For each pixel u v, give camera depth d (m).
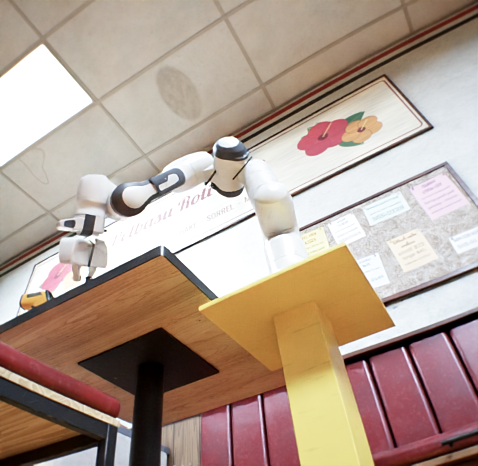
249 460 1.584
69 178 3.782
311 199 2.517
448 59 2.669
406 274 1.847
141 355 1.070
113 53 3.042
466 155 2.101
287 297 0.848
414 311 1.735
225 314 0.874
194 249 2.828
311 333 0.814
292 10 2.922
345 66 3.239
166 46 3.037
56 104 3.273
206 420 1.816
